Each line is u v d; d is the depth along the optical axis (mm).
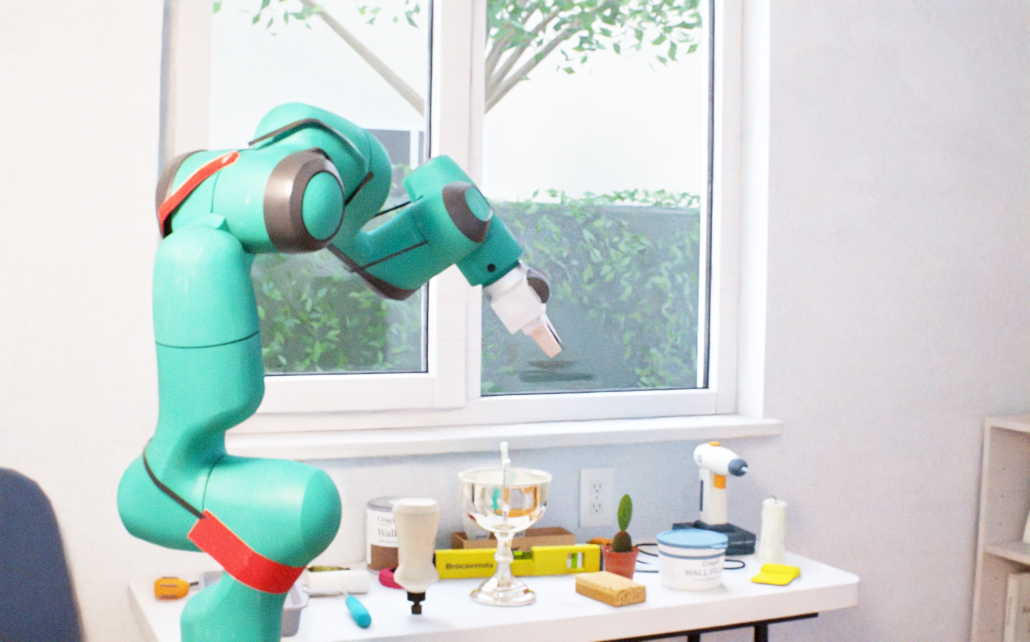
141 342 2183
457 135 2463
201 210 1349
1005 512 2920
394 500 2290
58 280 2122
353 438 2333
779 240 2674
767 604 2145
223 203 1337
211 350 1306
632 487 2573
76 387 2144
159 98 2261
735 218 2740
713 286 2753
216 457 1391
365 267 1680
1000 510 2914
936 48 2813
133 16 2142
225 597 1354
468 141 2474
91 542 2167
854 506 2794
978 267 2895
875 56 2747
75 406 2145
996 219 2910
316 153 1369
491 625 1950
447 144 2456
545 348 1831
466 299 2493
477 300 2523
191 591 2090
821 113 2698
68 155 2115
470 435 2397
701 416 2717
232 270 1310
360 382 2418
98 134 2133
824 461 2754
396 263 1711
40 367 2118
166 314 1303
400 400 2450
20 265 2095
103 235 2147
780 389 2697
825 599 2192
